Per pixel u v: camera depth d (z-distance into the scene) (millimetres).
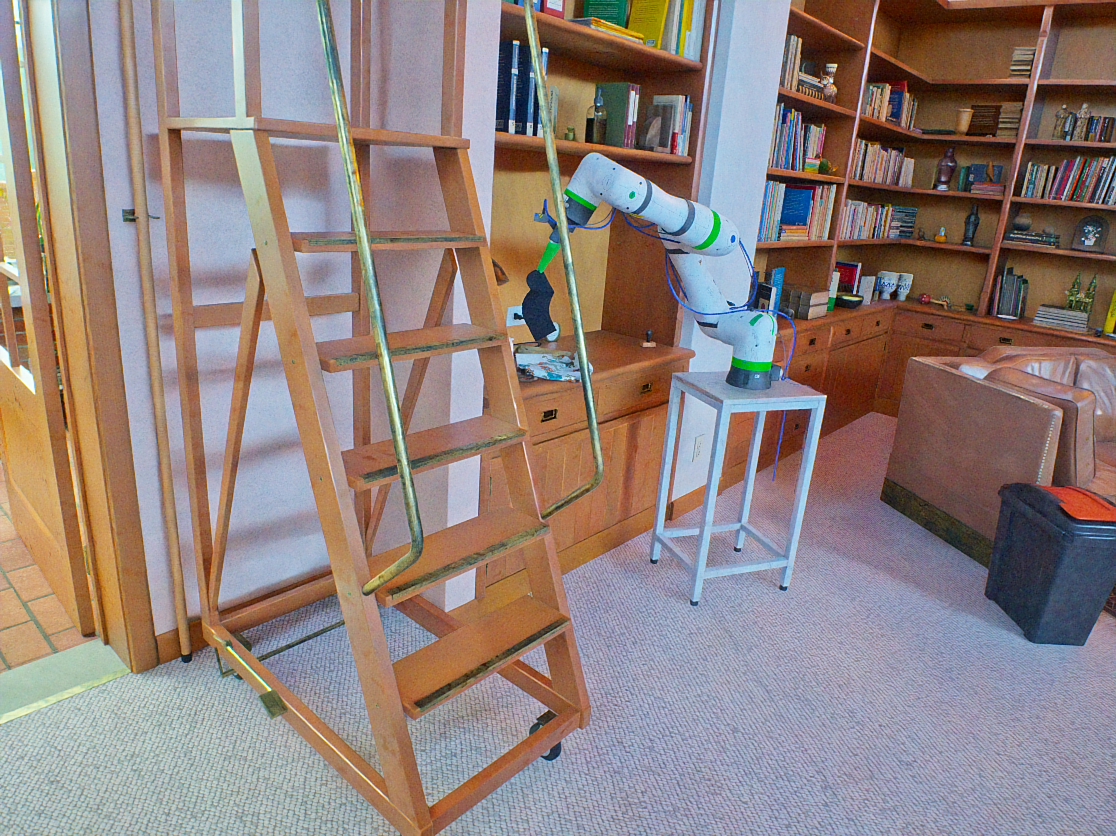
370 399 2332
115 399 1801
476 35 1805
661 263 2974
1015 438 2834
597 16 2579
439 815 1458
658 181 2911
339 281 2213
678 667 2250
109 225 1704
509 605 1770
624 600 2592
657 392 2891
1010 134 4344
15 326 2111
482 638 1637
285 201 2018
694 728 1998
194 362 1755
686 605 2588
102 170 1652
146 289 1755
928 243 4732
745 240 3106
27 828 1526
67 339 1832
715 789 1795
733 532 3165
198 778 1703
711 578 2780
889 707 2131
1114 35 4165
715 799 1765
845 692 2185
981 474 3002
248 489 2163
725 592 2690
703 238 2149
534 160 2677
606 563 2833
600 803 1731
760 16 2748
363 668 1433
